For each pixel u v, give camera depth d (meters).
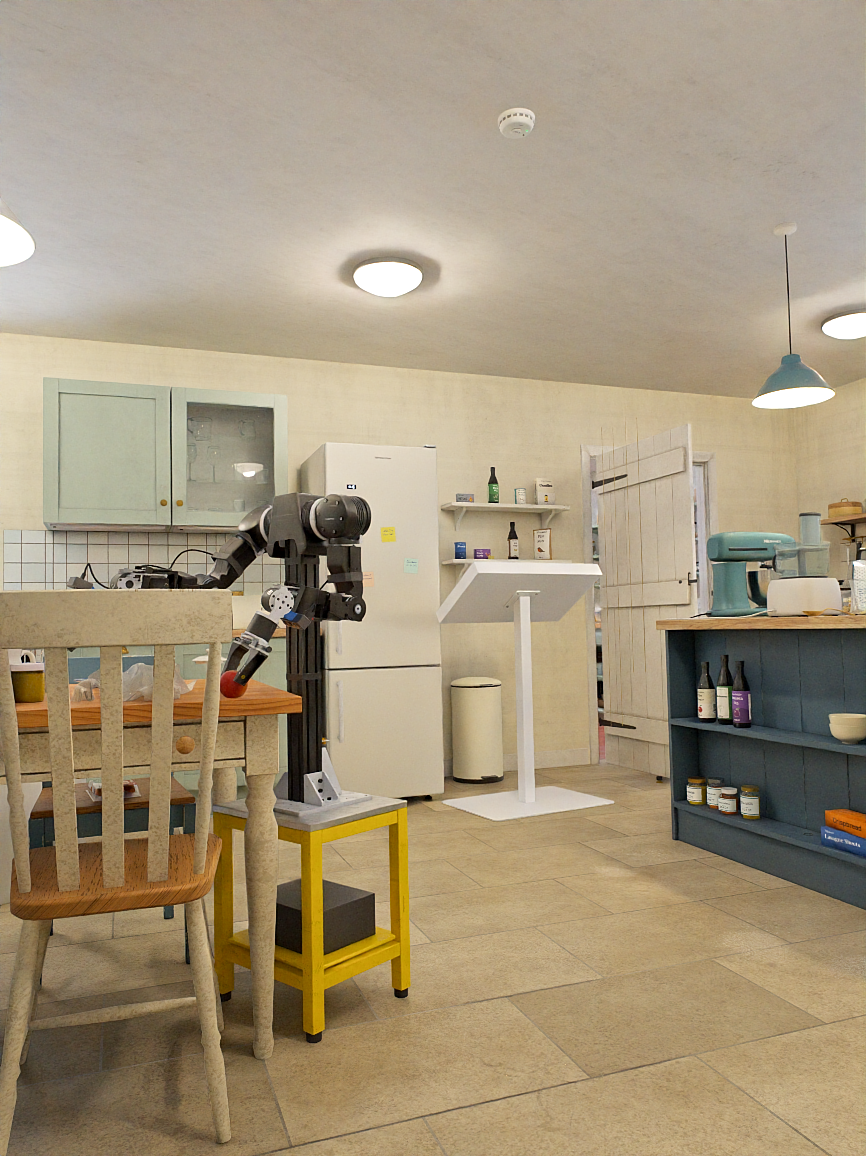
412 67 2.376
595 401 5.578
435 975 2.185
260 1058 1.776
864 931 2.427
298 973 1.881
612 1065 1.722
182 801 2.306
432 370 5.192
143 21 2.175
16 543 4.350
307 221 3.261
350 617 1.985
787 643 3.062
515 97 2.521
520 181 3.000
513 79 2.438
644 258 3.657
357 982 2.152
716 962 2.234
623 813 3.992
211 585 2.088
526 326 4.460
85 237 3.353
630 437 5.655
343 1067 1.737
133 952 2.386
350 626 4.232
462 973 2.194
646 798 4.320
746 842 3.099
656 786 4.629
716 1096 1.602
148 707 1.692
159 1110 1.595
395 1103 1.601
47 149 2.739
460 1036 1.857
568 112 2.601
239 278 3.775
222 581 2.119
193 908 1.558
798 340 4.778
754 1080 1.655
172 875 1.570
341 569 1.986
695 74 2.433
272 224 3.279
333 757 4.166
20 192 3.002
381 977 2.180
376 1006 2.013
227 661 1.850
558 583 4.291
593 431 5.560
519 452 5.367
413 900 2.787
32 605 1.428
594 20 2.206
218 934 2.063
